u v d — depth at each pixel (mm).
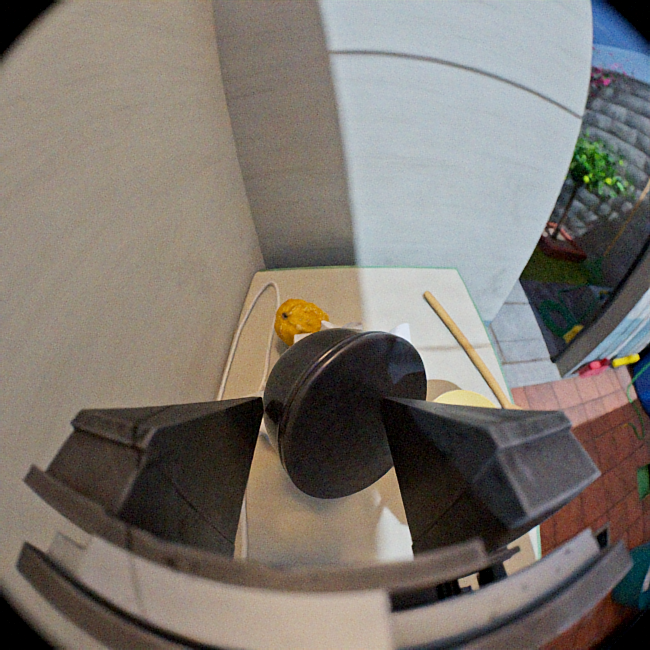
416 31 170
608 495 584
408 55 205
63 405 87
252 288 423
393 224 450
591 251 1740
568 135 232
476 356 298
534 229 417
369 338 116
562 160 277
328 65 228
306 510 209
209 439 60
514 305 1521
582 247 1873
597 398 986
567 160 273
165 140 165
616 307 698
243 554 171
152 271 183
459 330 325
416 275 426
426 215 429
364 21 166
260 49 200
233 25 158
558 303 1522
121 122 105
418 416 76
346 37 190
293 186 392
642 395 823
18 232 53
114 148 109
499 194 371
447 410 67
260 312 385
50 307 83
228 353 346
